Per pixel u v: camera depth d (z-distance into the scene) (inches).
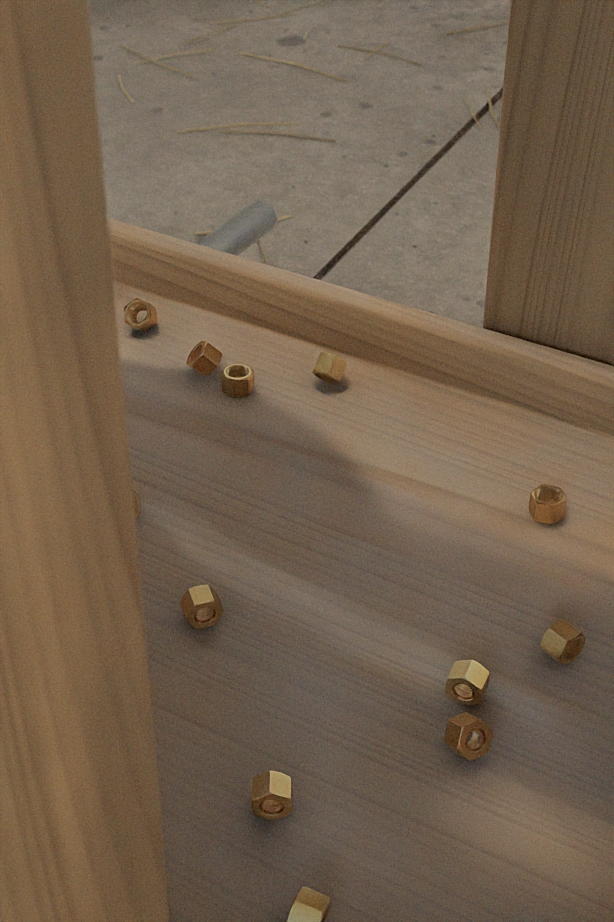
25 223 10.04
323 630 23.72
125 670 13.28
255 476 26.51
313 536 25.35
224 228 33.00
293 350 29.33
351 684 22.87
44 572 11.59
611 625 23.79
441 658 23.27
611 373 26.73
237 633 23.67
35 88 9.71
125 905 14.80
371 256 68.93
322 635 23.64
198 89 81.37
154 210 72.00
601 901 20.03
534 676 22.99
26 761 12.23
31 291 10.33
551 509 25.34
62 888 13.49
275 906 19.97
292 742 22.04
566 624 23.07
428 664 23.18
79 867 13.66
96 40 85.90
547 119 25.19
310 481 26.41
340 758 21.82
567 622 23.11
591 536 25.33
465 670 22.30
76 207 10.50
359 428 27.51
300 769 21.67
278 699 22.65
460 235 70.25
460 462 26.78
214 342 29.54
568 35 24.21
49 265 10.43
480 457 26.89
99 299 11.11
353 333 28.81
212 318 30.15
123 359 29.12
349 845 20.69
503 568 24.76
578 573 24.67
